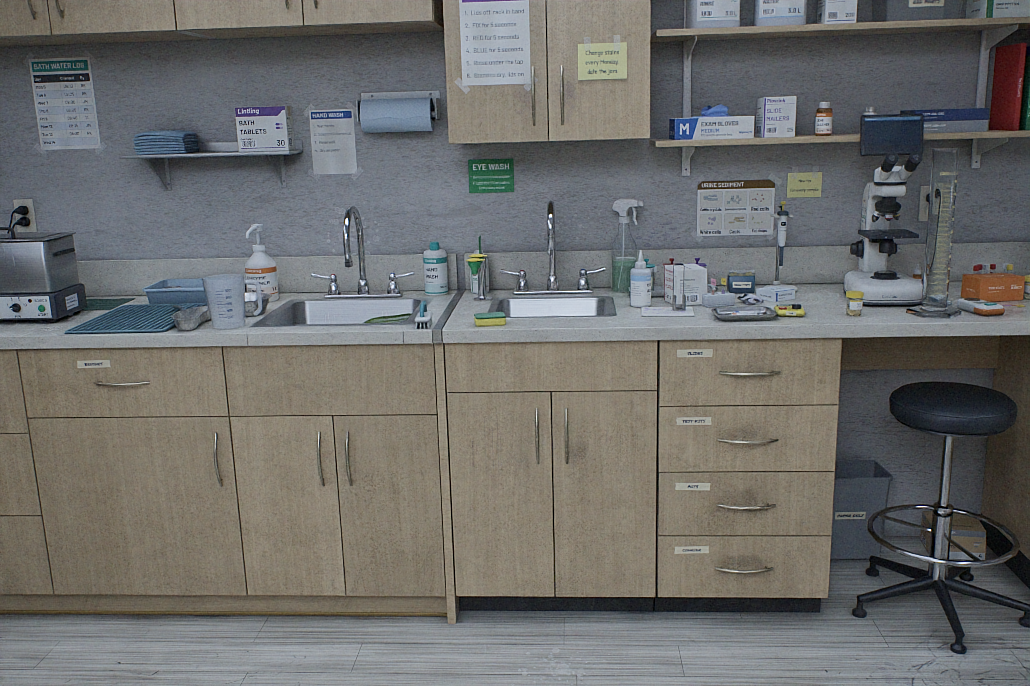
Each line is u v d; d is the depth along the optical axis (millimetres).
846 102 3047
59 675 2670
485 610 2950
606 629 2823
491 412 2716
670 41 3038
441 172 3181
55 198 3286
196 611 2977
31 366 2772
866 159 3084
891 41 2996
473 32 2753
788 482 2708
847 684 2519
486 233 3219
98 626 2927
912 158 2655
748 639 2747
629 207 3086
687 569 2790
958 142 3054
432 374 2700
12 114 3227
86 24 2819
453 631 2837
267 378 2735
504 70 2773
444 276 3160
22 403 2801
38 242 2841
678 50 3043
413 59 3102
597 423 2703
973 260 3118
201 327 2773
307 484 2804
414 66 3107
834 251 3140
